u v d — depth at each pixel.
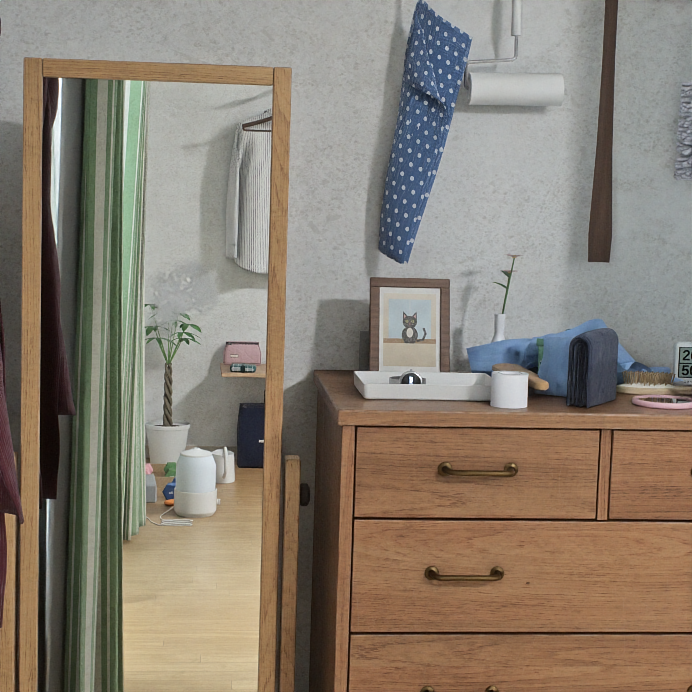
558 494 2.279
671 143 2.691
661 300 2.722
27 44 2.560
